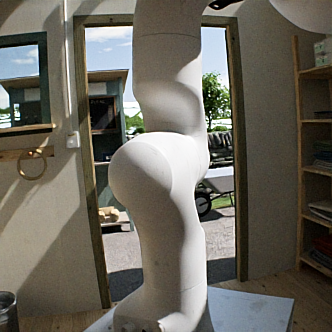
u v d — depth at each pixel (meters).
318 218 2.120
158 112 0.484
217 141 4.988
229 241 3.158
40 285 1.919
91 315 1.958
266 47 2.128
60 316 1.940
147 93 0.440
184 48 0.421
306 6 0.275
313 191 2.369
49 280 1.931
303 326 1.643
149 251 0.469
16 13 1.691
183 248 0.458
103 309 2.034
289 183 2.299
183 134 0.486
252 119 2.160
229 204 4.569
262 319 0.574
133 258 2.907
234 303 0.646
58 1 1.747
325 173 1.965
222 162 5.039
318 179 2.369
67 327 1.815
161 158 0.378
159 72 0.422
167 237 0.445
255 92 2.143
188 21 0.420
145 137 0.405
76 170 1.902
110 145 4.001
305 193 2.350
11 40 1.703
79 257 1.966
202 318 0.492
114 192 0.403
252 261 2.296
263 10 2.092
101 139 3.964
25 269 1.883
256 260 2.305
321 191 2.392
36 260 1.896
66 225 1.923
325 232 2.456
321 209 2.066
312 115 2.288
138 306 0.508
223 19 2.019
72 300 1.984
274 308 0.606
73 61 1.821
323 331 1.560
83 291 1.997
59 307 1.966
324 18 0.281
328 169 2.020
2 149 1.772
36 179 1.782
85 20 1.801
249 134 2.166
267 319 0.571
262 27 2.104
